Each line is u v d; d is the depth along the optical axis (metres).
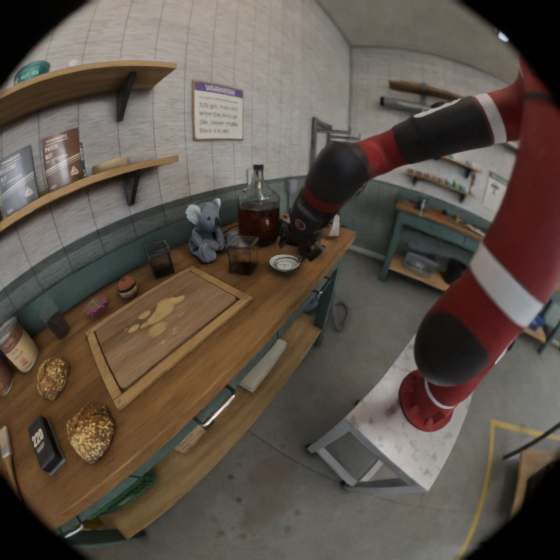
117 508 0.252
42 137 0.174
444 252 1.877
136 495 0.355
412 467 0.252
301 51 0.760
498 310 0.102
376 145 0.300
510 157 0.776
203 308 0.451
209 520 0.438
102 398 0.244
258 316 0.459
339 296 1.863
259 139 0.912
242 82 0.636
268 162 1.050
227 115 0.679
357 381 1.139
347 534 0.362
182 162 0.638
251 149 0.901
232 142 0.786
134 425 0.223
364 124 1.732
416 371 0.468
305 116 1.140
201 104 0.557
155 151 0.527
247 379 0.926
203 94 0.536
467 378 0.149
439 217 1.404
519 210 0.070
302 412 0.989
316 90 1.096
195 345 0.373
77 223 0.396
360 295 1.878
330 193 0.300
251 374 0.950
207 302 0.469
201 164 0.713
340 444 0.811
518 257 0.078
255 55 0.579
